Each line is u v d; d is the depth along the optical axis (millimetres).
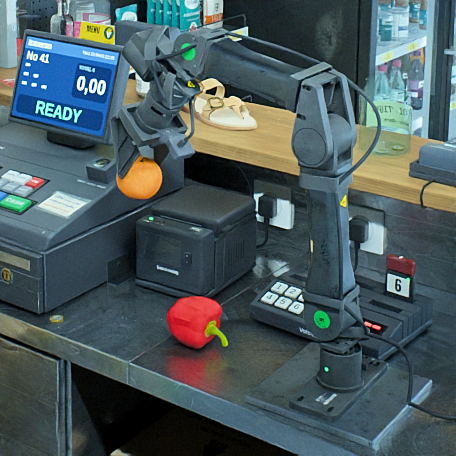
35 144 2267
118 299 2014
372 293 1925
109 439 2021
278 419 1639
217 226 2002
